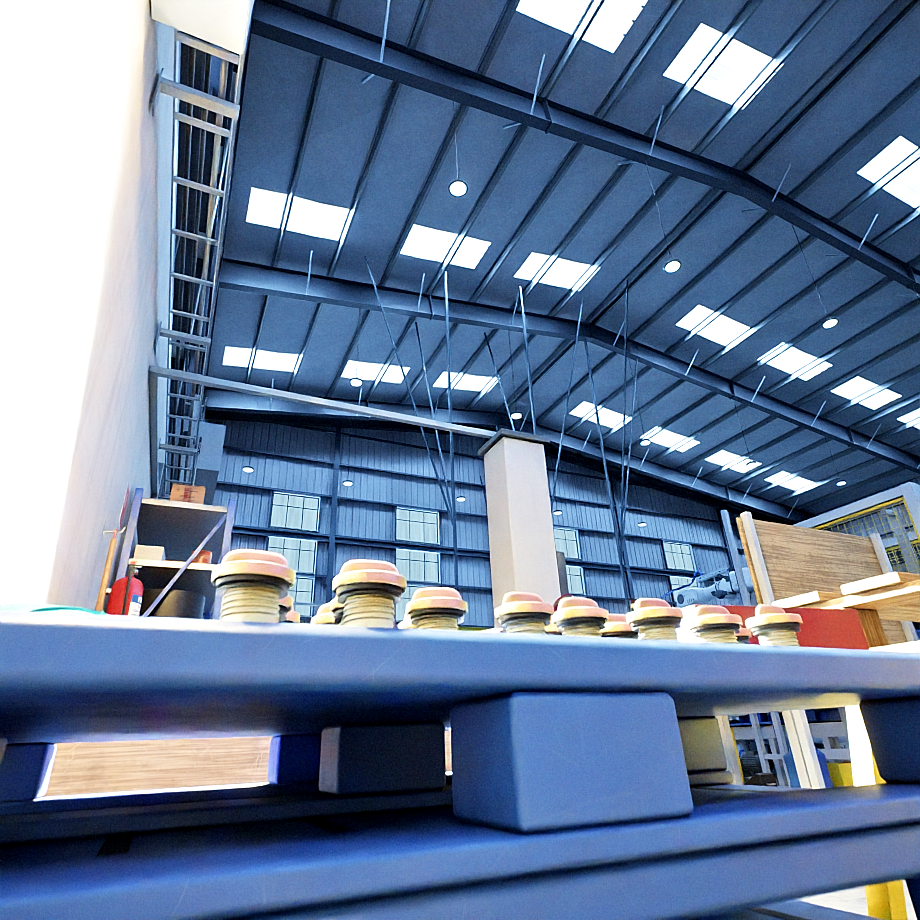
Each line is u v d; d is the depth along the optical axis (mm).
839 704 768
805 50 11722
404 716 666
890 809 500
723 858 424
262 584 373
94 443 2050
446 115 11831
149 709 430
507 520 3699
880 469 25830
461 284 16565
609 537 25763
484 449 4099
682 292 17685
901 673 579
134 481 3430
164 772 1314
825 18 11194
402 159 12583
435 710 580
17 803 932
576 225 15112
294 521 20167
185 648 327
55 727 595
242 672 335
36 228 1136
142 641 320
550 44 10852
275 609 381
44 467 1465
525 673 408
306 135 11570
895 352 19111
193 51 2053
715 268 16671
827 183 14384
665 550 26841
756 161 13891
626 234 15460
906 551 4882
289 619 500
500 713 408
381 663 369
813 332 18583
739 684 492
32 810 934
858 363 19972
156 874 294
